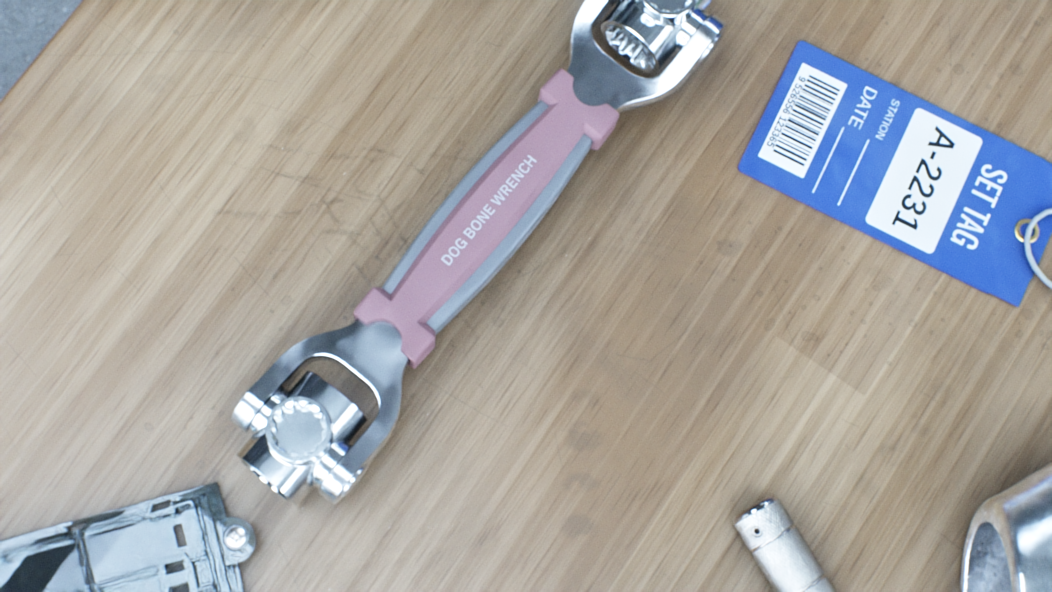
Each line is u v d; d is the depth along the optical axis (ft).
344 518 2.018
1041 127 2.190
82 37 2.130
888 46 2.201
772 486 2.061
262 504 2.015
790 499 2.059
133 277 2.066
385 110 2.135
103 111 2.110
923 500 2.070
